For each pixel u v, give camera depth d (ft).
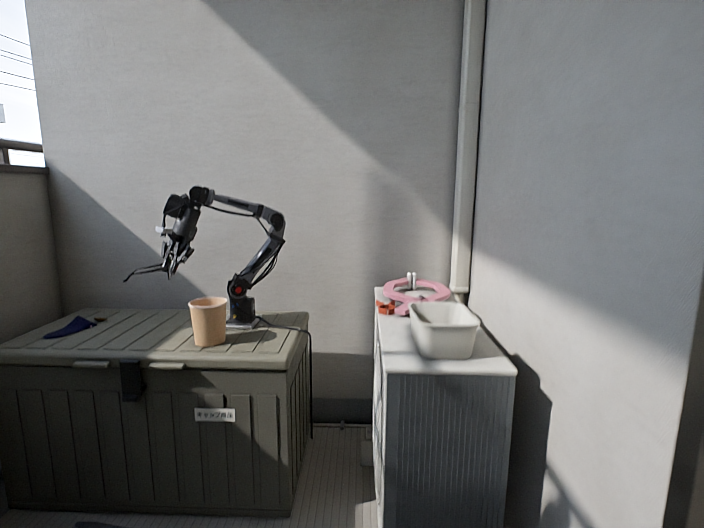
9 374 3.984
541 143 3.191
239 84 5.142
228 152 5.297
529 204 3.408
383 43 5.001
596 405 2.407
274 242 4.698
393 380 2.844
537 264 3.239
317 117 5.182
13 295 4.943
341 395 5.857
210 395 3.938
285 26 5.003
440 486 2.969
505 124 4.007
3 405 4.032
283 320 4.920
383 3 4.921
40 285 5.357
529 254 3.396
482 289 4.710
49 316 5.517
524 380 3.470
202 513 4.194
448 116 5.128
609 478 2.273
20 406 4.043
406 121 5.155
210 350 3.993
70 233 5.561
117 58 5.135
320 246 5.479
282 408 3.952
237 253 5.534
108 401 3.986
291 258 5.521
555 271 2.936
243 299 4.689
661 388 1.888
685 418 1.721
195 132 5.266
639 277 2.046
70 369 3.953
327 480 4.780
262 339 4.316
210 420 3.984
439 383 2.834
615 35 2.265
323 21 4.979
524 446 3.454
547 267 3.064
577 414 2.616
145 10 5.024
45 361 3.917
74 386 3.984
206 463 4.088
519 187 3.630
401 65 5.039
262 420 3.967
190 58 5.106
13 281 4.941
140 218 5.492
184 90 5.177
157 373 3.930
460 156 4.960
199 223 5.477
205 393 3.951
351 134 5.206
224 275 5.595
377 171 5.278
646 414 1.985
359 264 5.505
